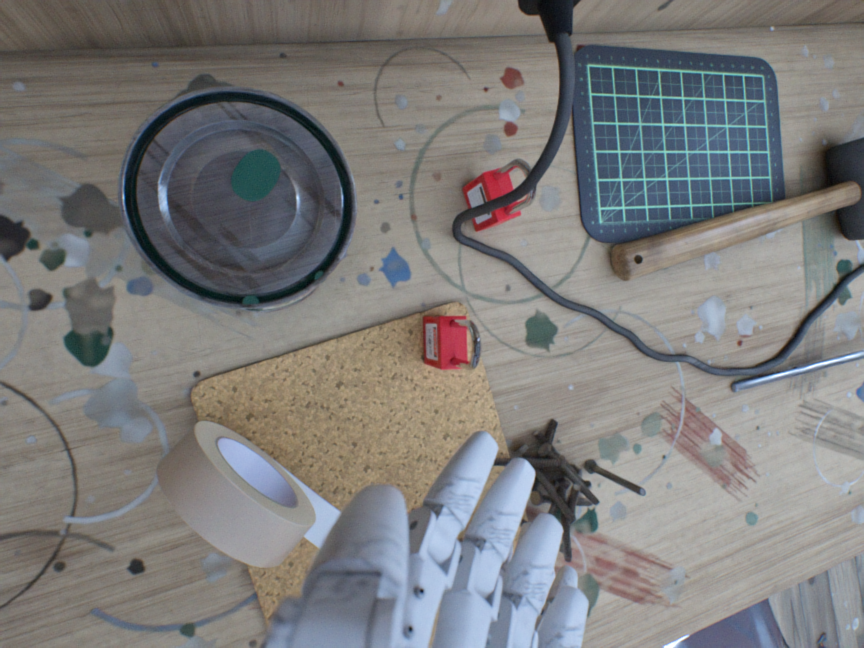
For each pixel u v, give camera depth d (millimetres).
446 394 386
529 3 216
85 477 319
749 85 479
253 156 237
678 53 454
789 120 498
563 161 423
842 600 1765
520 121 411
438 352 342
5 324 307
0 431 306
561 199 422
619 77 436
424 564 120
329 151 251
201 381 335
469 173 397
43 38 300
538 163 248
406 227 382
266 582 347
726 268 474
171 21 306
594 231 428
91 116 321
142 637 328
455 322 327
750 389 482
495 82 404
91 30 301
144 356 329
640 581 443
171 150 224
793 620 1696
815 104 508
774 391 491
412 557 121
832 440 513
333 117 366
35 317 312
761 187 483
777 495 491
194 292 228
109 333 323
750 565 480
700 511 463
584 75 425
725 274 473
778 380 479
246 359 348
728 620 1075
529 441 412
